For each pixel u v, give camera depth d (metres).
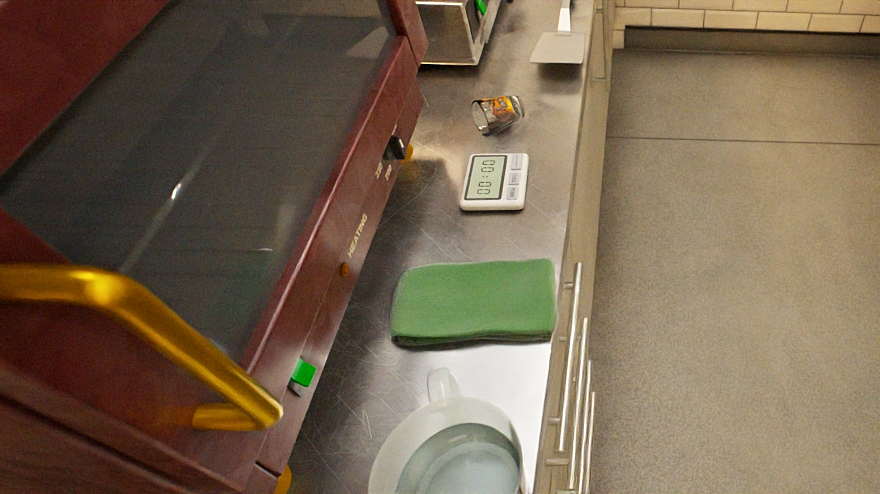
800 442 1.397
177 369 0.306
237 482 0.355
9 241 0.223
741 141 2.045
